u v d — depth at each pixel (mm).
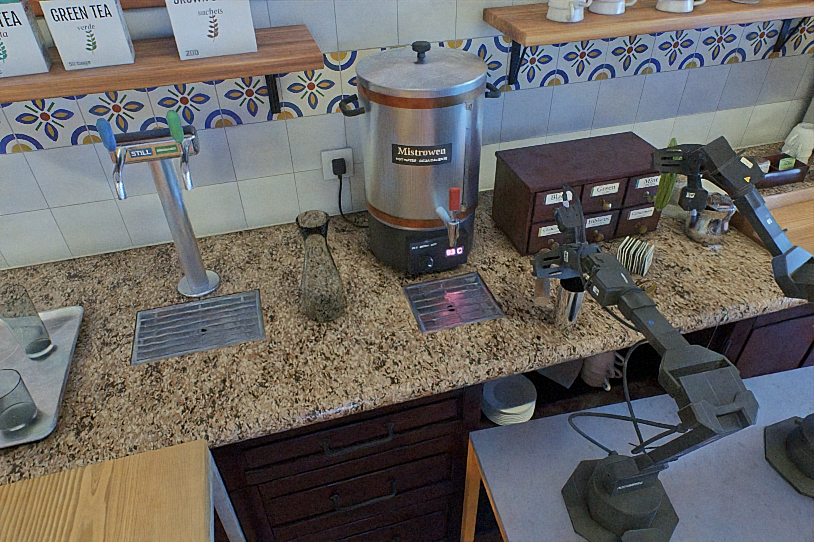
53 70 1055
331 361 1165
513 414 1496
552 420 1268
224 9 1065
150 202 1441
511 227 1469
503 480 1152
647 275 1375
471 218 1368
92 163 1343
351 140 1497
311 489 1284
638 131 1752
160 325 1296
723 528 1066
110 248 1485
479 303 1306
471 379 1143
